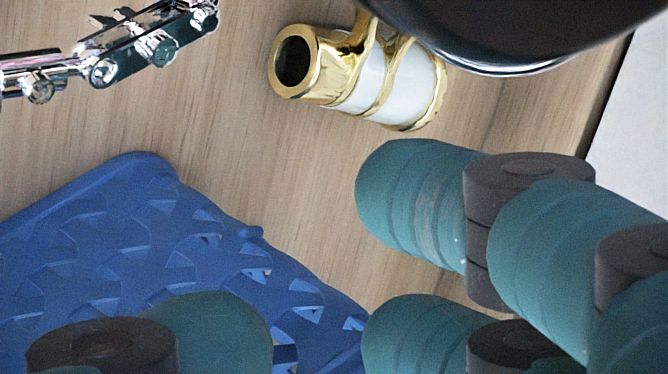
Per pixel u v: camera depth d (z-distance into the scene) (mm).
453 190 275
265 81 449
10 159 390
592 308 228
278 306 368
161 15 295
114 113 409
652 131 508
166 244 390
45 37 376
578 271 231
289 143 475
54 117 393
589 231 236
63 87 279
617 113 517
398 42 443
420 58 458
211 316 301
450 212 274
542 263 241
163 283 378
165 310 302
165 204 437
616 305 210
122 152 420
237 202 472
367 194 294
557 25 168
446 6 150
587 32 174
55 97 390
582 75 524
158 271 382
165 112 424
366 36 431
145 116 419
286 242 505
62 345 284
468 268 274
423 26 150
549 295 238
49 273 386
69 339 287
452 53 158
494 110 559
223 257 383
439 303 305
